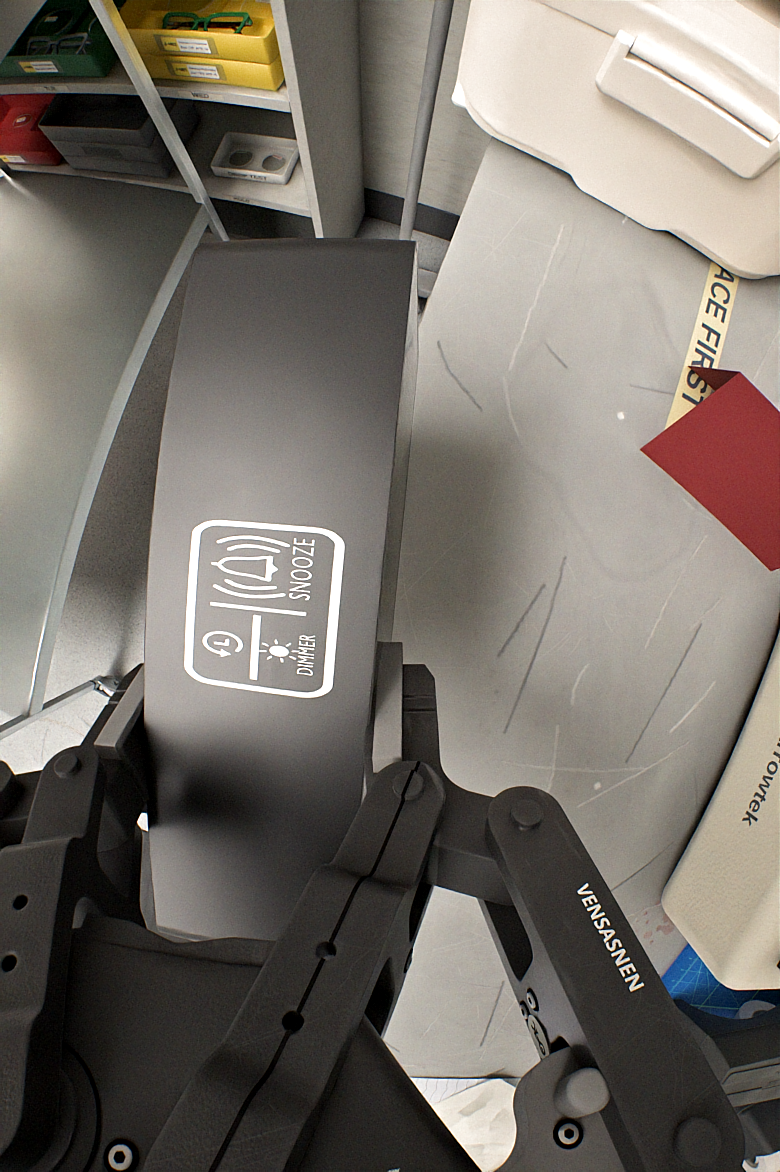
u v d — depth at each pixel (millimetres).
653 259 204
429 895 80
